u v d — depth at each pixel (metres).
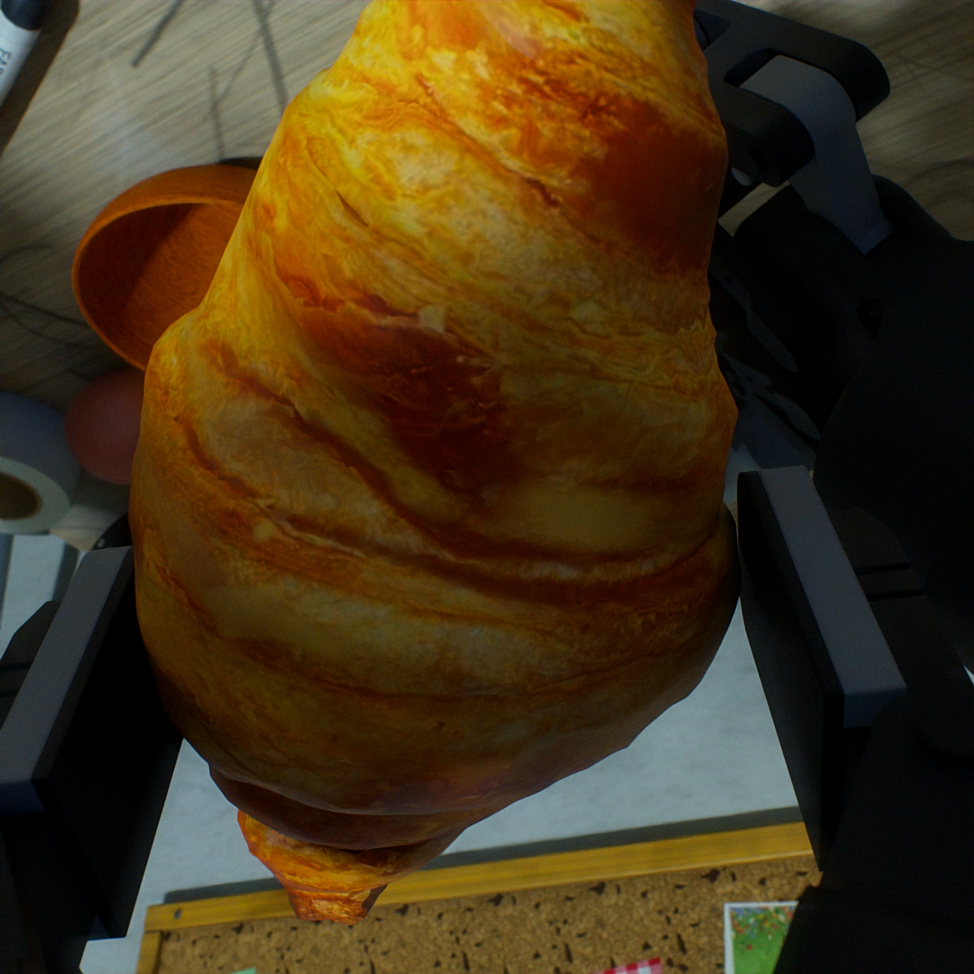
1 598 0.887
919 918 0.074
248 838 0.146
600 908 0.567
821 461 0.213
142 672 0.122
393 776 0.106
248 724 0.107
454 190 0.090
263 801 0.127
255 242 0.100
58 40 0.424
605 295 0.095
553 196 0.090
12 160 0.473
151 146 0.464
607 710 0.110
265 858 0.145
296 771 0.109
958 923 0.074
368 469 0.100
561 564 0.104
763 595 0.118
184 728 0.115
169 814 0.774
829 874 0.078
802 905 0.071
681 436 0.103
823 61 0.194
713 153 0.095
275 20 0.413
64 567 0.986
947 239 0.204
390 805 0.110
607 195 0.092
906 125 0.443
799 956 0.068
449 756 0.105
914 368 0.196
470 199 0.090
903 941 0.068
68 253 0.518
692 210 0.097
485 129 0.089
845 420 0.205
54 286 0.537
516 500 0.099
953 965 0.066
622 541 0.106
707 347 0.108
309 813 0.125
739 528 0.129
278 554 0.100
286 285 0.095
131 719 0.118
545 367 0.093
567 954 0.564
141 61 0.430
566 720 0.108
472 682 0.102
